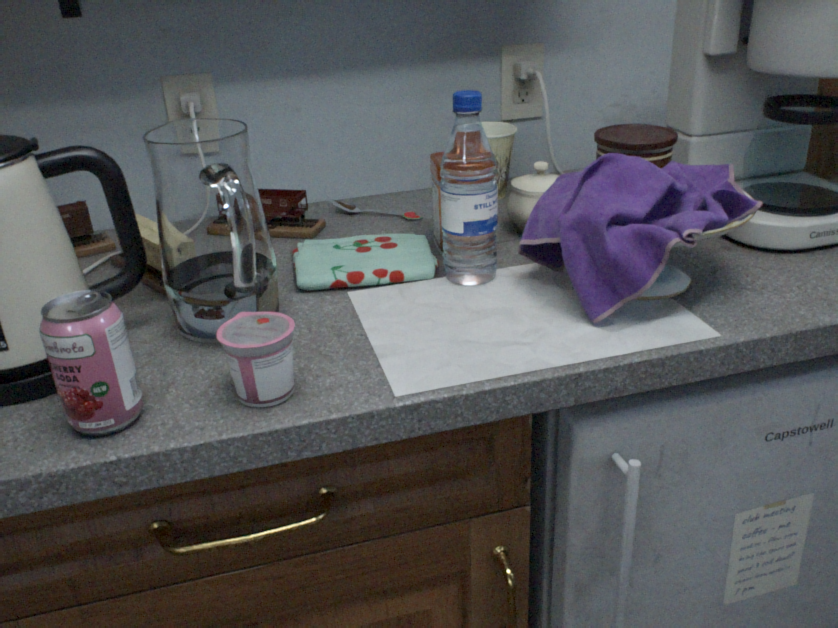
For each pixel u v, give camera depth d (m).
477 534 0.852
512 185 1.032
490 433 0.798
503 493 0.836
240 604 0.807
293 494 0.767
